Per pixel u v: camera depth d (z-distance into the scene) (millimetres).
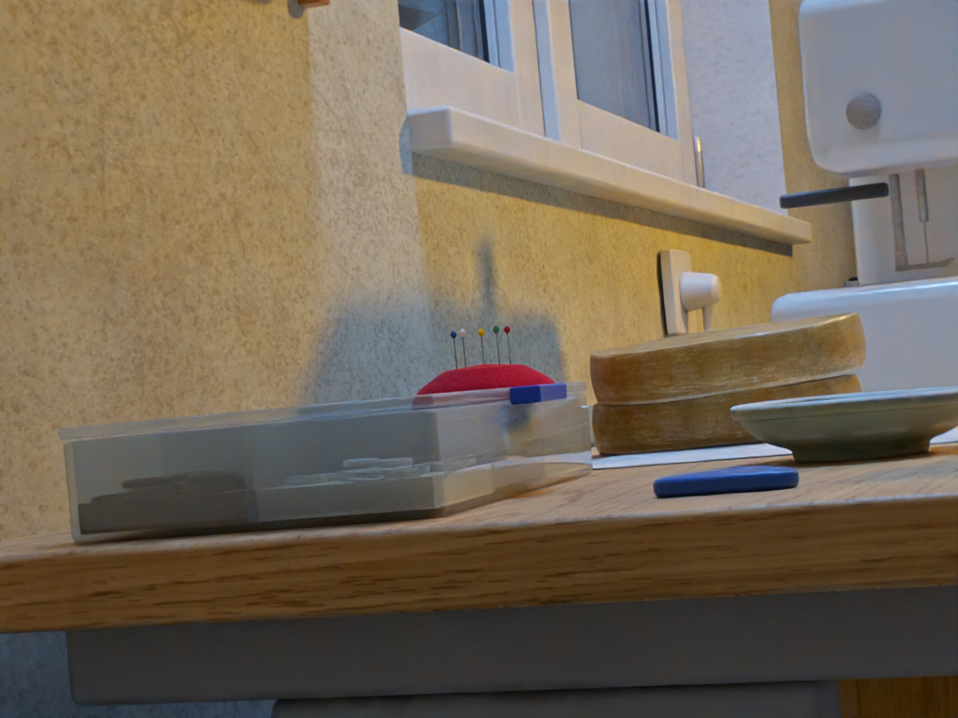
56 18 847
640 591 532
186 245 943
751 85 2579
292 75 1081
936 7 1201
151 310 904
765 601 555
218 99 990
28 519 791
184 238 942
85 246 853
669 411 923
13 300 795
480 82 1740
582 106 2058
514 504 625
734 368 901
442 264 1284
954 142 1202
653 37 2498
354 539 561
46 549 613
